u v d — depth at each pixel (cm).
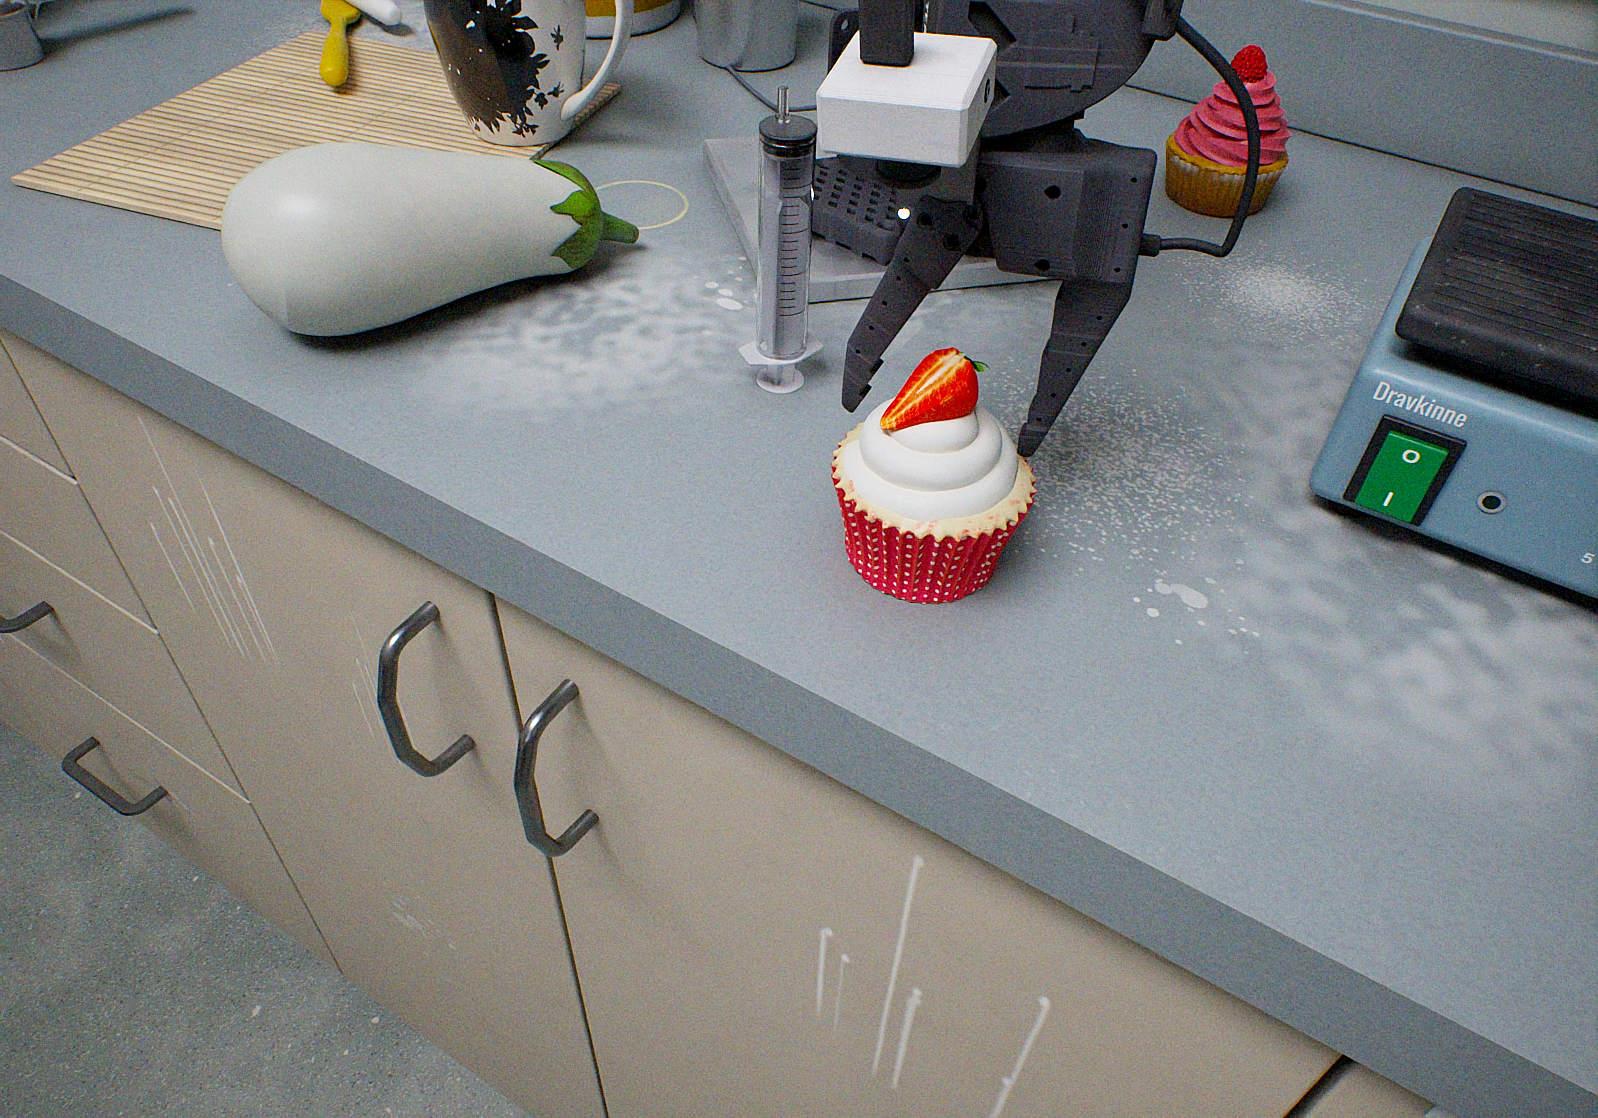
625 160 61.5
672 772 45.5
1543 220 41.2
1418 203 63.2
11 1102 107.5
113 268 50.2
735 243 55.2
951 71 25.5
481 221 45.9
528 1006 78.4
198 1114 107.6
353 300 43.8
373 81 66.4
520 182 47.2
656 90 69.0
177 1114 107.5
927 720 33.9
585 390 45.4
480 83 57.6
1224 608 38.2
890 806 35.9
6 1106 107.2
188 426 48.1
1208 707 34.9
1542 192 65.0
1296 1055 34.2
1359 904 30.1
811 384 46.7
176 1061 111.1
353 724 63.2
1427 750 34.1
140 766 101.4
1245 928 30.0
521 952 71.7
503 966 75.8
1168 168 61.2
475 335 47.9
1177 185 60.6
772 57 71.8
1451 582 39.8
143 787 106.4
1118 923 33.0
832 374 47.3
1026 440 36.7
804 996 51.6
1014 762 32.9
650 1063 70.8
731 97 68.9
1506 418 36.2
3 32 64.3
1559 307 36.4
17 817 130.0
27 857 126.3
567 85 59.4
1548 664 37.1
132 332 46.6
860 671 35.2
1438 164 67.0
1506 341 35.1
